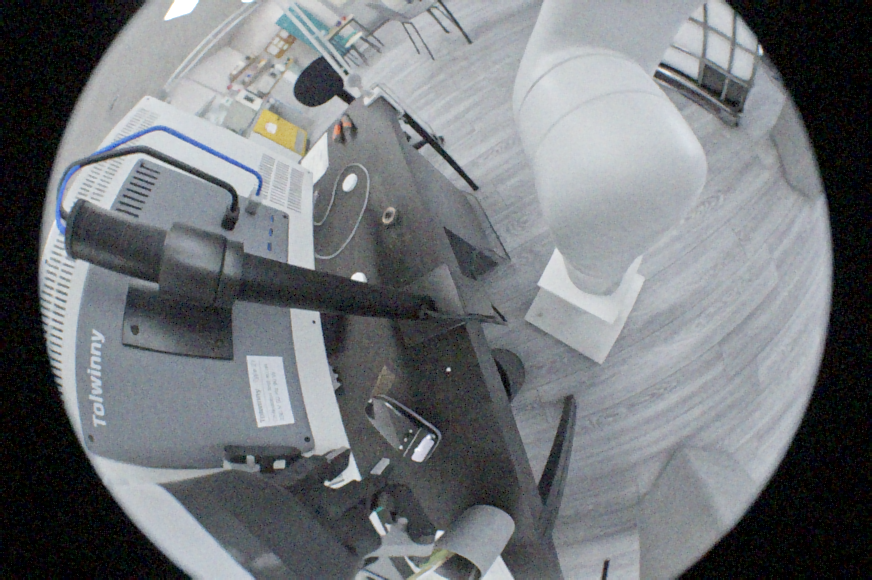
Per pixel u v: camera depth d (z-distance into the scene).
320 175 0.603
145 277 0.071
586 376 0.757
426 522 0.076
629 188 0.063
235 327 0.156
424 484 0.261
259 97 2.243
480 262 0.950
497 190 1.137
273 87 2.871
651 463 0.478
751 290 0.381
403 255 0.366
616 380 0.687
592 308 0.319
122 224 0.053
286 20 2.363
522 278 0.989
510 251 1.042
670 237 0.662
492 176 1.167
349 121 0.559
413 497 0.101
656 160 0.052
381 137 0.481
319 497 0.071
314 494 0.080
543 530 0.173
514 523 0.181
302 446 0.149
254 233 0.211
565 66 0.071
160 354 0.088
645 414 0.577
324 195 0.559
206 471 0.078
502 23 1.411
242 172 0.240
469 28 1.632
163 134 0.132
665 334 0.616
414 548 0.060
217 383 0.120
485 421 0.246
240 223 0.199
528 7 1.294
